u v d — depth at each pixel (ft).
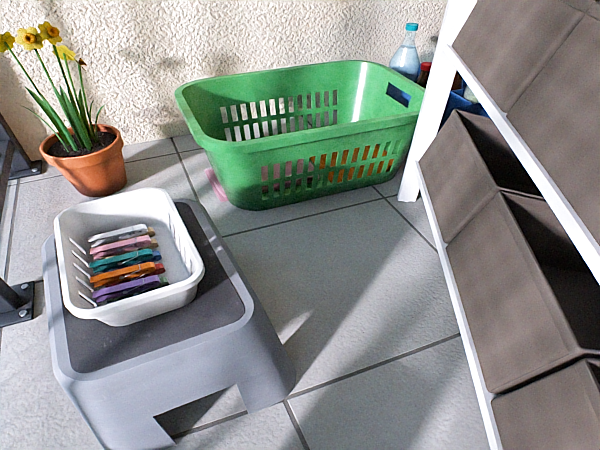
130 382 1.348
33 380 1.982
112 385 1.318
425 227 2.871
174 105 3.595
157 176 3.338
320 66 3.307
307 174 2.816
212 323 1.473
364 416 1.866
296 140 2.422
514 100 1.446
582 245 0.976
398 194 3.074
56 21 2.761
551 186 1.130
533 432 1.242
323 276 2.523
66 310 1.509
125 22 2.936
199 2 3.017
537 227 1.950
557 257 2.135
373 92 3.452
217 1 3.058
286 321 2.270
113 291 1.468
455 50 2.011
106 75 3.179
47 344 2.141
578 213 1.029
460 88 3.717
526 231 1.977
